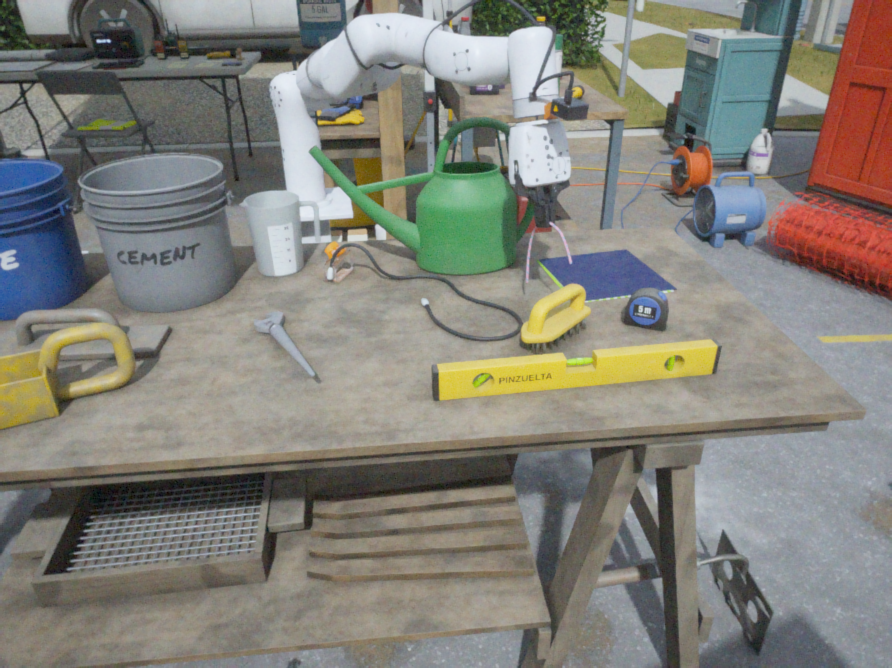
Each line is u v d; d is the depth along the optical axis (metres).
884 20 3.547
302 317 1.245
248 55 4.761
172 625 1.259
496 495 1.524
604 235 1.586
